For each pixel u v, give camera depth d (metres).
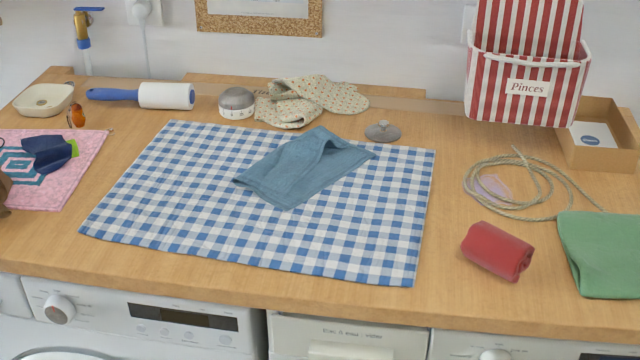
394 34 1.289
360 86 1.349
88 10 1.322
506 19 1.080
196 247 0.907
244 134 1.170
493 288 0.849
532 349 0.876
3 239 0.918
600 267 0.859
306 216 0.972
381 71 1.339
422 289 0.848
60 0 1.349
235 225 0.950
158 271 0.870
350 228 0.949
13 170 1.066
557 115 1.066
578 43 1.077
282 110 1.237
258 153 1.118
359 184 1.043
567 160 1.103
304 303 0.837
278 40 1.333
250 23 1.311
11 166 1.077
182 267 0.878
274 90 1.267
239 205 0.992
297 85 1.266
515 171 1.086
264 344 1.052
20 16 1.384
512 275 0.830
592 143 1.156
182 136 1.162
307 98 1.257
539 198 1.021
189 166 1.082
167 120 1.222
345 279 0.859
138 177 1.052
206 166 1.083
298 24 1.298
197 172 1.067
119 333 0.990
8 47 1.434
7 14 1.385
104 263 0.881
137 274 0.864
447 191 1.036
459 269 0.881
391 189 1.030
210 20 1.319
